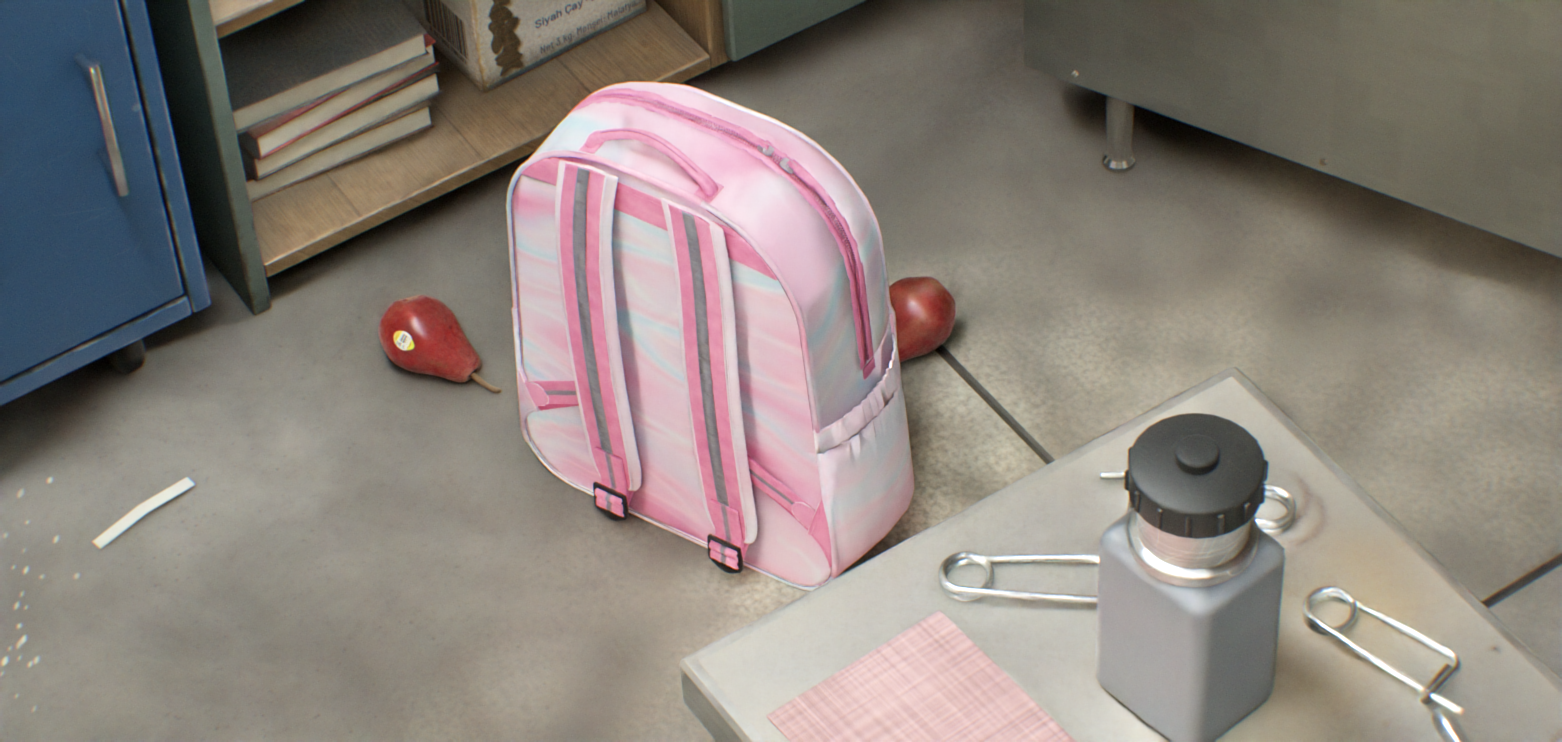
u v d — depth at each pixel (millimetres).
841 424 3014
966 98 3608
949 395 3329
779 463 3063
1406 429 3272
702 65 3582
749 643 2102
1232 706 2016
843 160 3554
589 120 2971
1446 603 2096
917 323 3316
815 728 2053
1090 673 2074
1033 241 3463
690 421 3061
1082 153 3545
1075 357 3355
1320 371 3327
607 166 2926
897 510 3134
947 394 3330
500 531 3239
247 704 3114
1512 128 3188
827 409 3003
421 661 3139
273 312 3446
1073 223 3478
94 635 3176
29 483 3306
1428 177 3285
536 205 3014
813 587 3158
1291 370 3330
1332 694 2054
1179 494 1902
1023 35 3446
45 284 3160
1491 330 3353
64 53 3012
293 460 3311
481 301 3442
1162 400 3312
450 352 3339
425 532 3243
